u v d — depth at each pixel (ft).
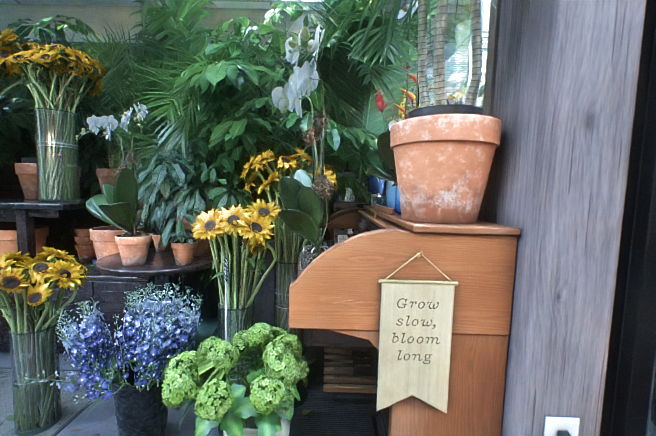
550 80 2.399
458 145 2.673
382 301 2.738
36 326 4.169
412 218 3.010
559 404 2.594
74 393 5.097
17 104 7.402
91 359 3.575
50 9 10.058
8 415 4.576
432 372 2.784
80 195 9.490
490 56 3.324
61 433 4.294
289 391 2.806
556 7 2.356
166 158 5.170
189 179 5.015
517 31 2.838
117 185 4.357
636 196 2.471
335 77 6.167
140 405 3.849
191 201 5.078
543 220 2.472
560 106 2.396
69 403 4.862
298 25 9.997
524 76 2.715
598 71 2.371
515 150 2.816
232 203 5.001
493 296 2.766
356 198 7.569
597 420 2.602
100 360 3.771
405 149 2.924
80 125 6.929
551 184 2.446
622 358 2.534
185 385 2.648
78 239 6.913
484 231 2.687
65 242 8.793
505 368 2.833
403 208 3.124
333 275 2.770
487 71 3.378
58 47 5.436
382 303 2.740
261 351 3.373
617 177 2.435
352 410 4.883
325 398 5.148
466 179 2.751
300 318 2.807
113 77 7.503
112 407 4.824
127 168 4.362
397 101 6.332
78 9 10.047
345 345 3.094
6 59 5.474
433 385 2.793
